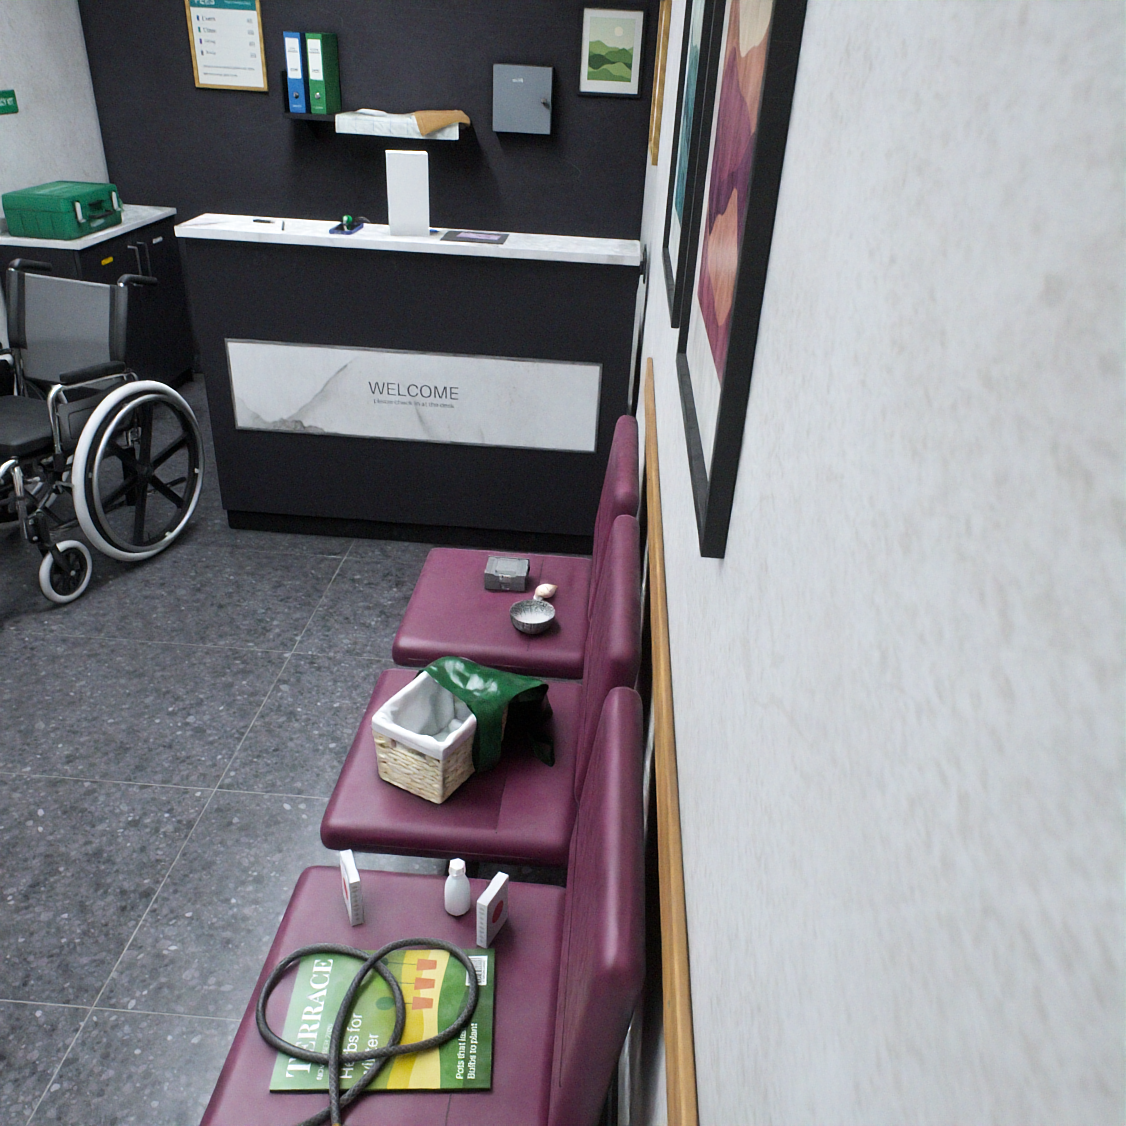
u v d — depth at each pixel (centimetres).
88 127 442.8
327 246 300.2
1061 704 20.9
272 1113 120.3
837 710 39.2
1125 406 19.2
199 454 342.8
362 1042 128.1
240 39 429.8
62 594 301.0
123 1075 170.7
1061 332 22.2
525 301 304.3
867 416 38.0
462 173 451.2
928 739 28.7
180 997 184.5
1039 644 22.1
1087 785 19.6
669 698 112.3
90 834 219.9
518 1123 120.5
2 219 386.1
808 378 49.7
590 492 334.8
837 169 46.6
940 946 26.7
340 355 316.1
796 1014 42.5
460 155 447.4
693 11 159.4
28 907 201.4
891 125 37.7
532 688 180.3
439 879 154.5
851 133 44.3
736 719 64.9
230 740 250.5
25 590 310.3
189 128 449.8
